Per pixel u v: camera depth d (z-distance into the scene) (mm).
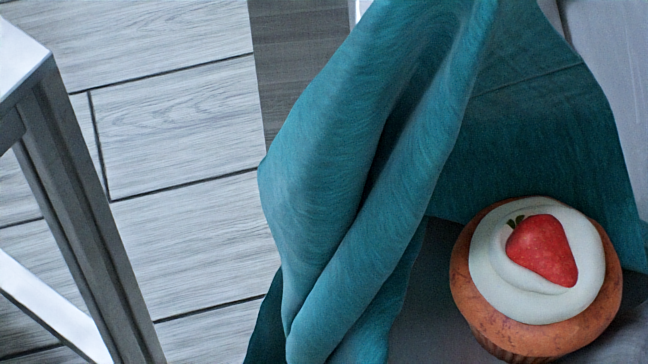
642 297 589
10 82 826
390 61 449
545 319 521
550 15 638
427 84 477
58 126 900
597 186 581
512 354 554
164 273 1599
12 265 1456
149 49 1770
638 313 573
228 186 1658
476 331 563
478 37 421
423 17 435
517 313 522
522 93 551
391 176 488
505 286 525
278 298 762
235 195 1651
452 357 577
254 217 1635
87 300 1164
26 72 830
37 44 840
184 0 1811
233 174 1670
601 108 573
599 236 536
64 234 1043
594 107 573
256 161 1676
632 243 574
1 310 1581
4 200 1658
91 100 1734
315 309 568
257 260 1604
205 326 1562
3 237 1631
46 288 1441
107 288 1110
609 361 537
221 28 1784
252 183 1660
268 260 1604
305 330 586
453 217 590
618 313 585
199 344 1550
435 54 463
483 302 535
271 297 750
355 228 521
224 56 1761
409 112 504
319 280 563
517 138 594
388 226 500
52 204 978
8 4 1816
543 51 505
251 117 1710
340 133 483
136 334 1241
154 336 1264
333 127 484
